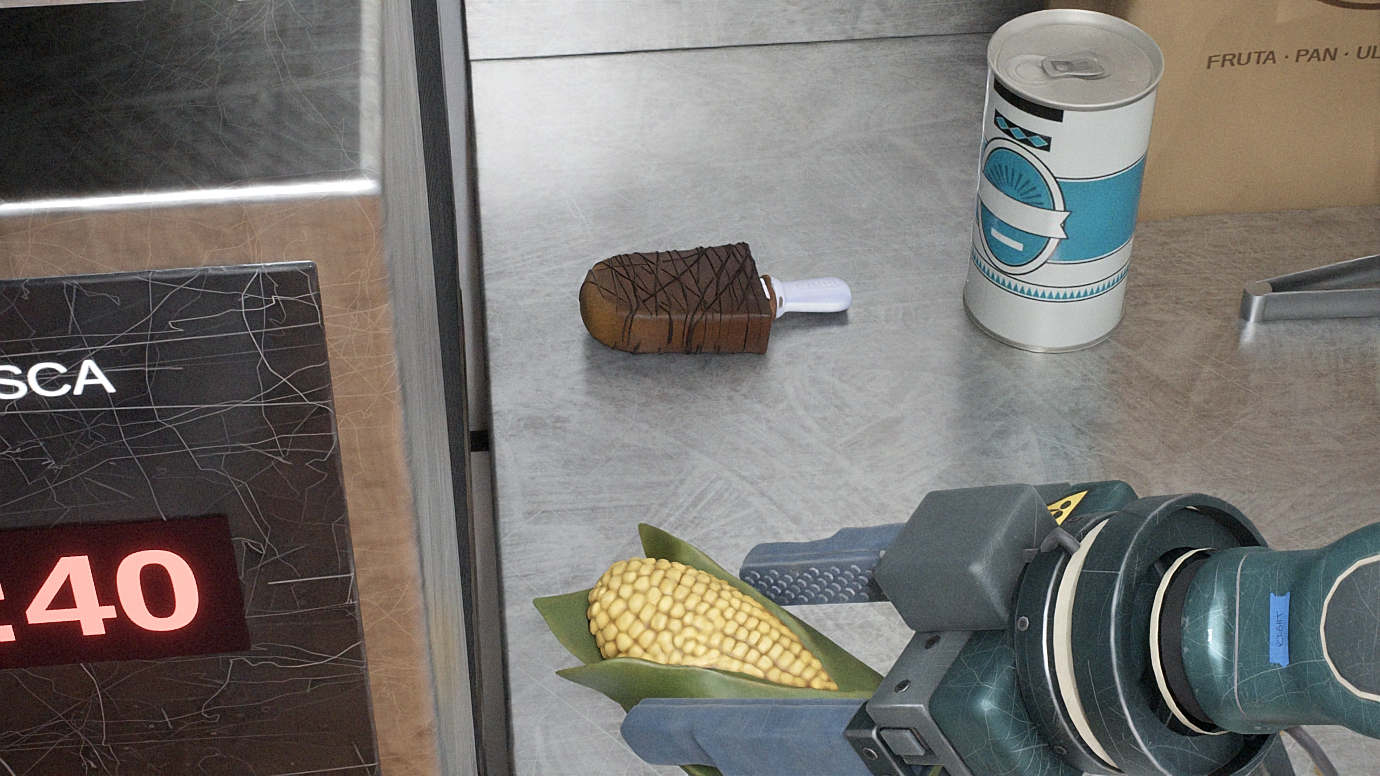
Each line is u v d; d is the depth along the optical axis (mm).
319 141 375
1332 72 1006
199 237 371
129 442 395
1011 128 913
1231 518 575
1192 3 972
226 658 432
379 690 443
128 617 421
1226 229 1034
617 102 1106
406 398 401
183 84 387
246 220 370
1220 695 529
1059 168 912
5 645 423
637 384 955
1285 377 960
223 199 367
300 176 368
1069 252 938
